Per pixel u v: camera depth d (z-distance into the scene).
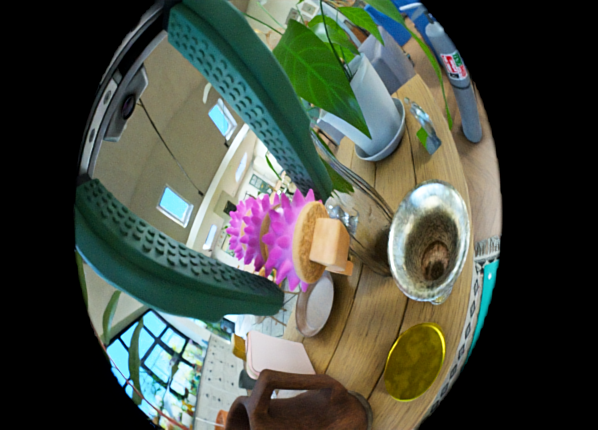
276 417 0.057
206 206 4.096
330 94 0.093
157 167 2.497
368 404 0.071
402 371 0.053
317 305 0.296
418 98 0.163
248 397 0.078
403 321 0.110
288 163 0.057
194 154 3.507
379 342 0.128
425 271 0.080
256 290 0.052
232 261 9.446
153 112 1.685
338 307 0.241
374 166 0.294
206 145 3.808
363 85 0.178
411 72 0.361
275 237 0.053
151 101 1.440
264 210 0.064
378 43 0.307
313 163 0.054
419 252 0.073
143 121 1.476
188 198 3.625
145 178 2.206
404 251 0.069
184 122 2.903
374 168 0.292
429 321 0.072
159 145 2.395
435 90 0.403
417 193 0.063
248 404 0.065
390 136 0.227
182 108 2.689
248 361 0.168
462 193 0.064
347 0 1.024
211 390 1.056
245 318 3.481
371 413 0.055
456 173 0.077
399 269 0.063
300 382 0.082
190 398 0.685
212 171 4.247
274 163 9.943
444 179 0.102
